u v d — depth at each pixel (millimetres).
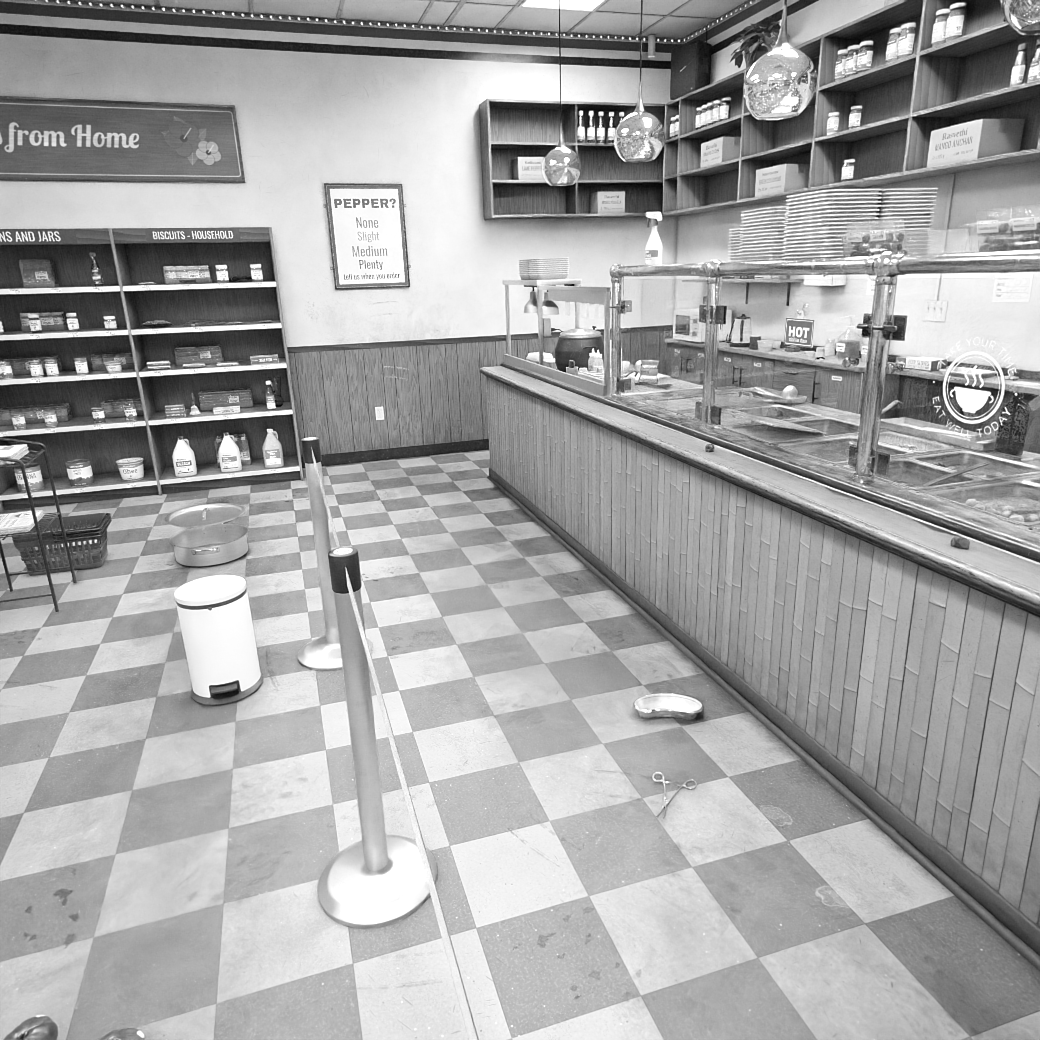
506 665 3220
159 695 3084
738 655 2898
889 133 4623
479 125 6311
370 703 1928
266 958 1883
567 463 4411
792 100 2731
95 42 5409
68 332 5468
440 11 5700
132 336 5602
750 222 2908
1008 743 1816
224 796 2470
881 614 2156
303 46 5785
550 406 4564
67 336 5468
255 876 2138
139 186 5720
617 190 6800
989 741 1865
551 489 4740
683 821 2289
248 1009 1756
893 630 2119
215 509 4650
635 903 2003
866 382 2330
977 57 4032
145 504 5727
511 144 6197
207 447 6364
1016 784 1811
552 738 2710
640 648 3326
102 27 5398
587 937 1907
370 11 5660
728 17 5987
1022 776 1791
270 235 5674
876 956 1836
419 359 6698
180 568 4432
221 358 6045
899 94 4523
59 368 5796
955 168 3995
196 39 5577
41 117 5425
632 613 3660
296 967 1855
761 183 5402
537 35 6255
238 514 4506
